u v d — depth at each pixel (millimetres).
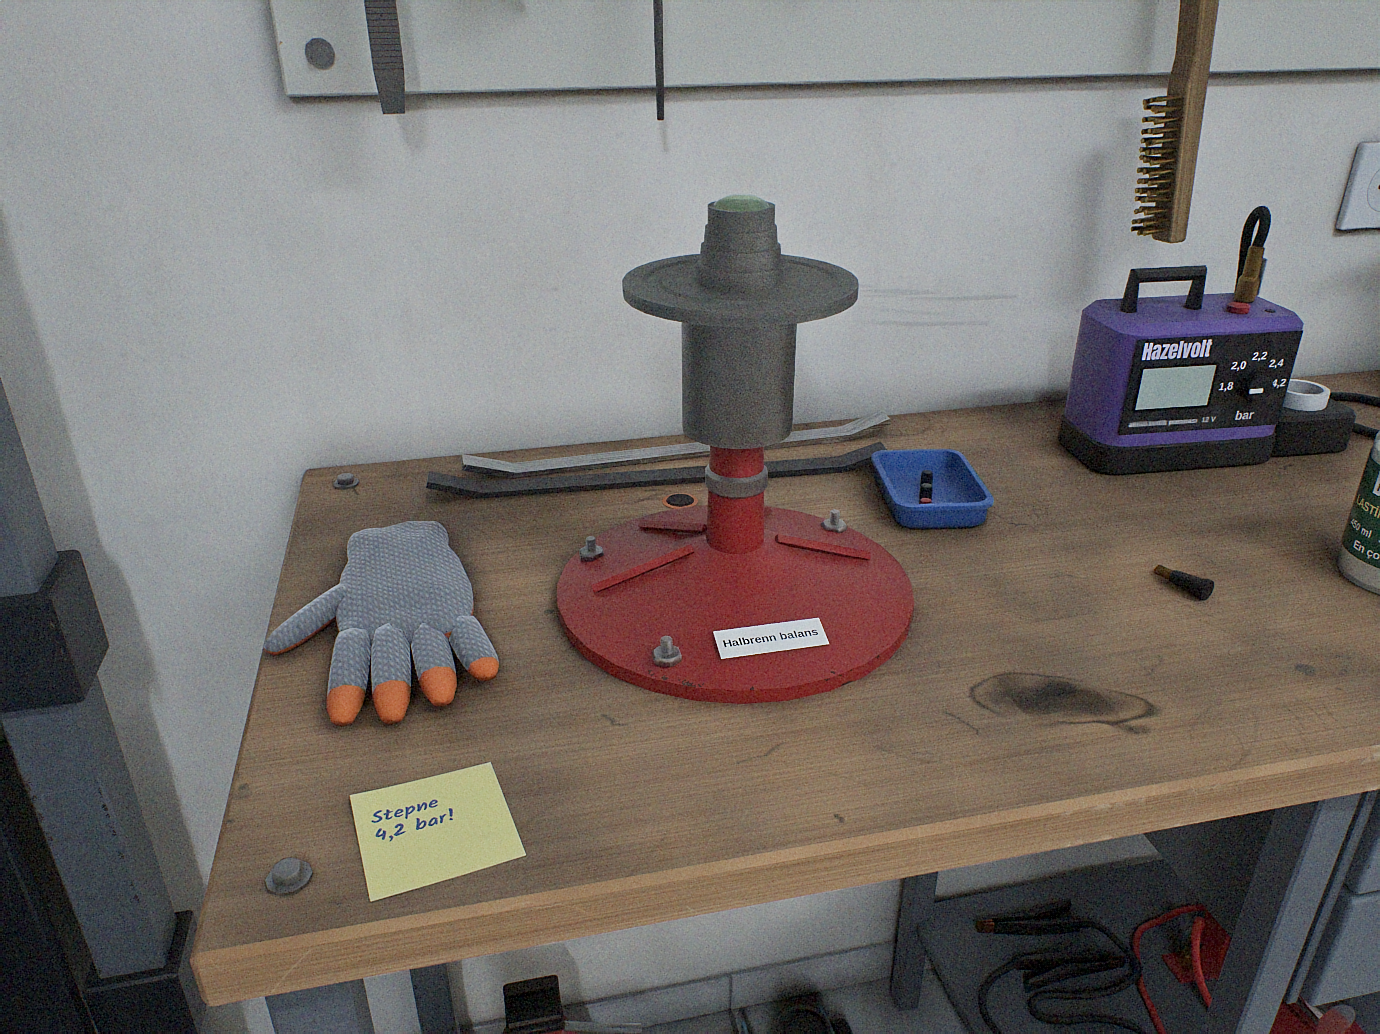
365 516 852
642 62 838
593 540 754
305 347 896
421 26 792
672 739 602
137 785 1053
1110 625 705
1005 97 934
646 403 990
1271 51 954
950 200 966
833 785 567
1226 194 1028
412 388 933
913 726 611
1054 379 1080
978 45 892
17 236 809
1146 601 732
